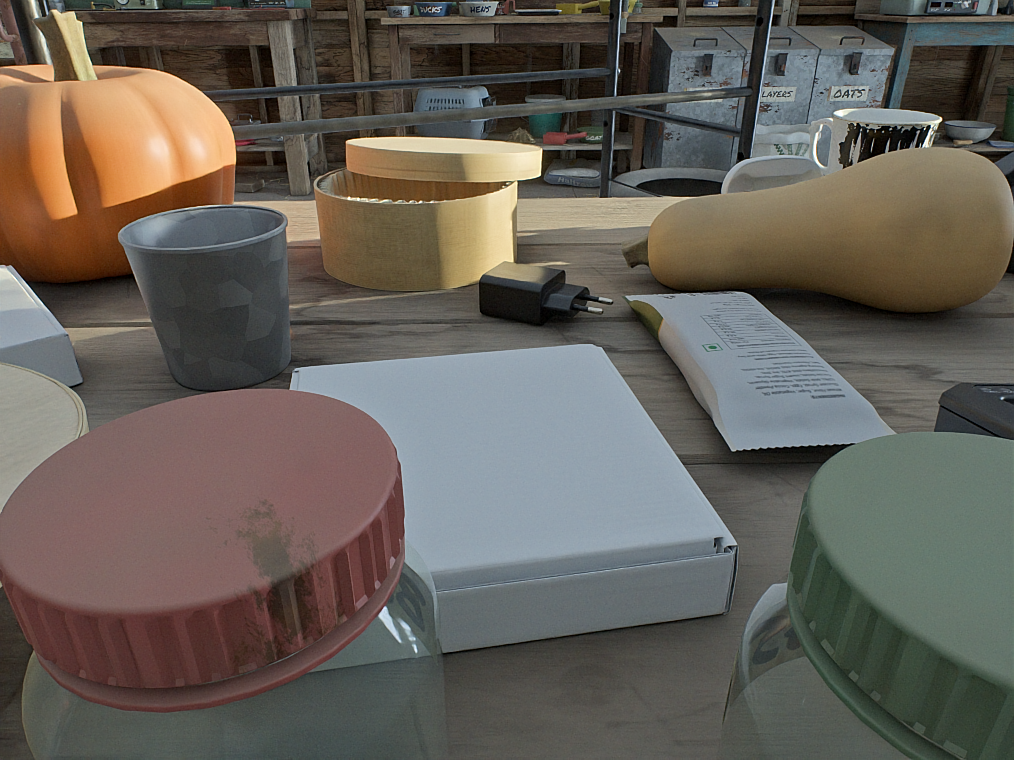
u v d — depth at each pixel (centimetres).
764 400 33.5
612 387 32.5
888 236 42.8
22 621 11.0
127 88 50.5
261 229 41.5
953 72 440.4
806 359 36.0
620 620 23.9
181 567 10.7
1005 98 447.4
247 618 10.5
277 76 374.5
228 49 432.3
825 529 11.3
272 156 452.6
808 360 35.9
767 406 33.3
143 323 47.4
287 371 41.1
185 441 13.7
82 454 13.3
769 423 32.9
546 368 34.2
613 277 54.1
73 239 50.0
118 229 50.7
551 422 29.9
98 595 10.2
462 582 22.6
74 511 11.9
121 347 44.1
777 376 34.6
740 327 39.4
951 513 11.6
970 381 39.3
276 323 39.3
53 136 47.1
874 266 43.9
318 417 14.4
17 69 54.0
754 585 26.0
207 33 365.6
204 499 12.1
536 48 432.8
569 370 34.0
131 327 46.7
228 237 42.1
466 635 23.1
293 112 382.6
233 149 58.4
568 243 61.6
